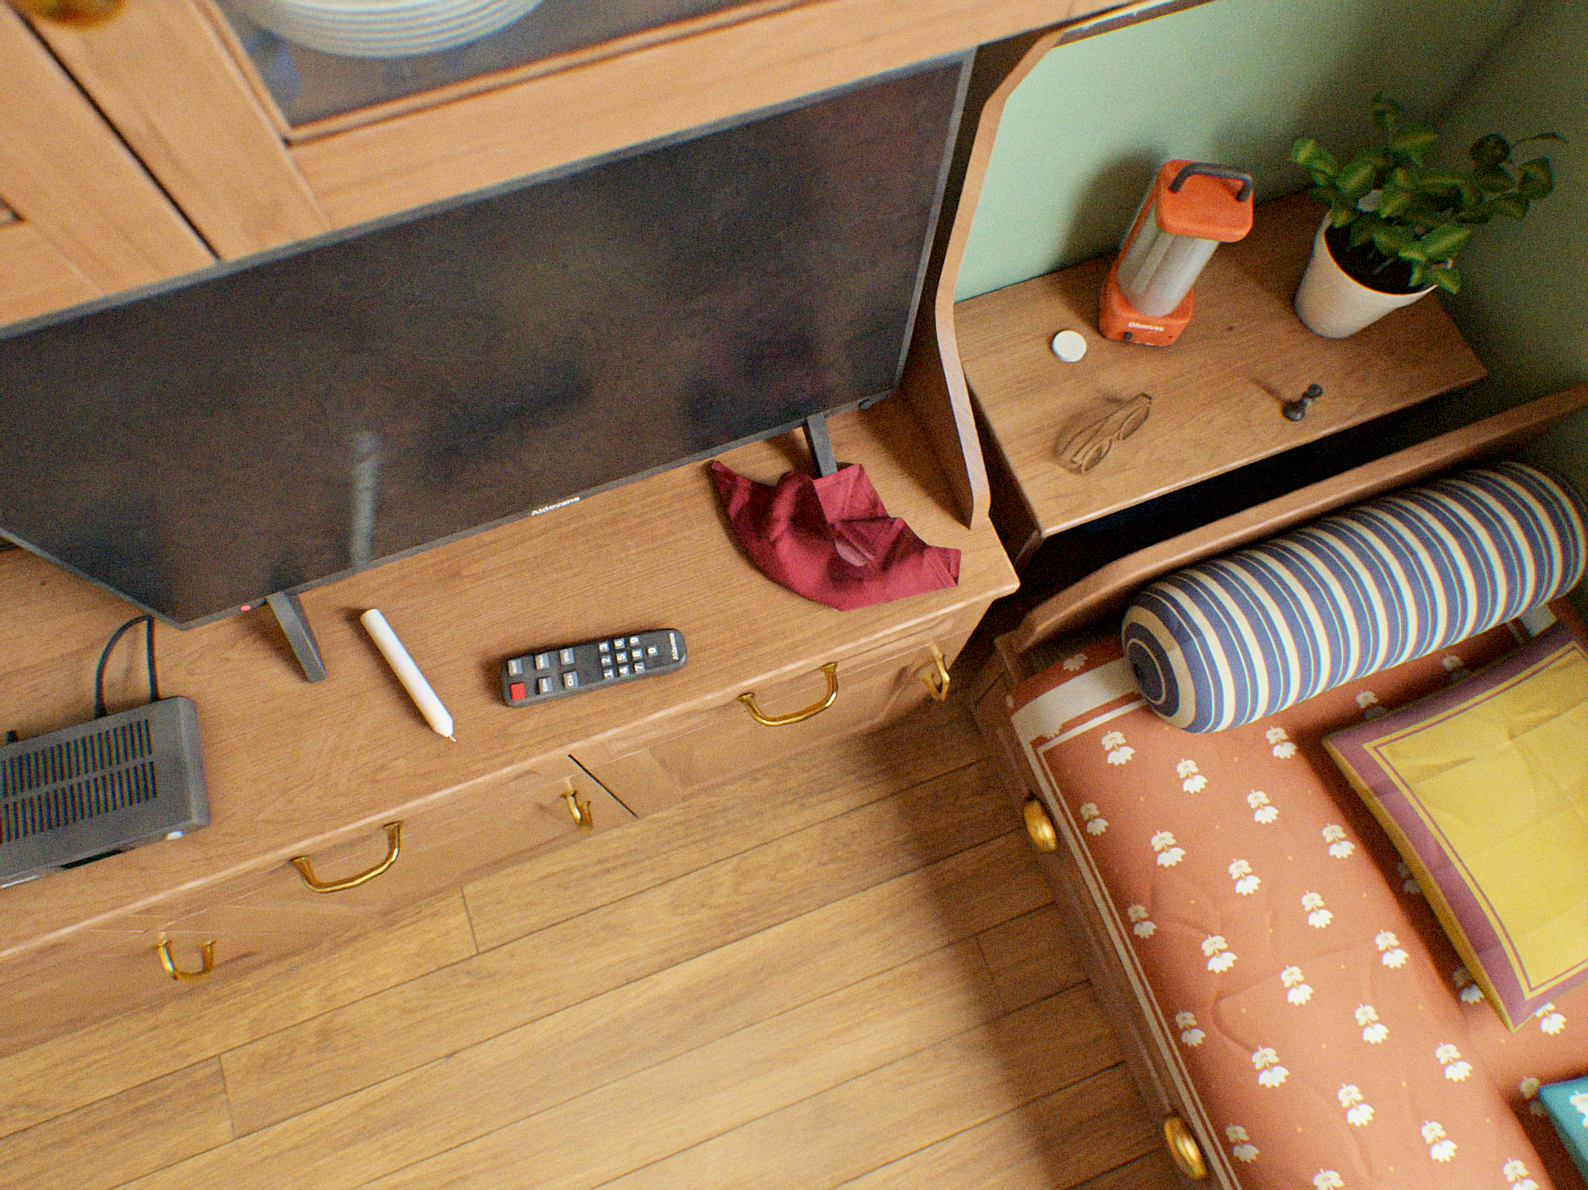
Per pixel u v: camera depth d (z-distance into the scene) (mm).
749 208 695
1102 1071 1555
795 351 888
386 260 618
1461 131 1297
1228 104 1127
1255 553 1202
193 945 1224
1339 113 1227
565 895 1630
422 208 592
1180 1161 1346
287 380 683
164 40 363
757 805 1680
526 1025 1567
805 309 833
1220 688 1131
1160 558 1189
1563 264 1227
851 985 1592
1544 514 1181
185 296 587
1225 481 1663
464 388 763
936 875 1647
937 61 634
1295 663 1134
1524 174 1053
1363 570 1153
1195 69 1050
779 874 1645
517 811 1221
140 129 390
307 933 1440
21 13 347
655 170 631
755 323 825
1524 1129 1128
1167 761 1243
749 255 742
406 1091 1535
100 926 981
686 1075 1546
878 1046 1563
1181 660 1140
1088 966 1534
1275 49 1068
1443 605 1163
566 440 884
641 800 1437
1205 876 1199
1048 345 1280
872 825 1672
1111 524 1586
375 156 441
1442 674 1299
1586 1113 1073
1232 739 1266
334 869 1127
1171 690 1164
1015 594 1594
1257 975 1164
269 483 783
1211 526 1198
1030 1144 1521
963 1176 1506
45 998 1198
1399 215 1123
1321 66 1126
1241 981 1166
